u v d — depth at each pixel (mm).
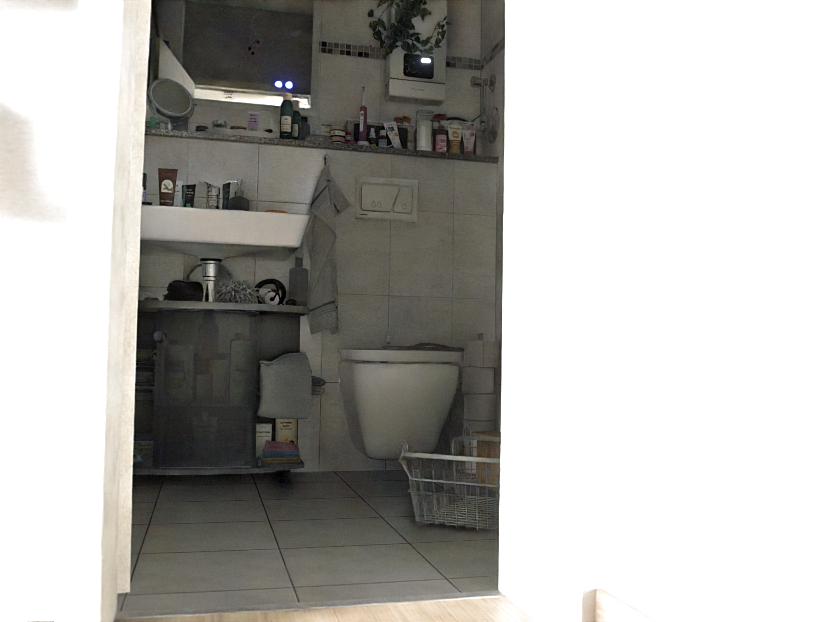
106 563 1170
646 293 1229
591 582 1328
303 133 3086
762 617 944
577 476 1312
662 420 1175
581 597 1305
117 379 1269
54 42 1144
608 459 1329
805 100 902
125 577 1384
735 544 1000
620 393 1298
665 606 1147
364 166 3040
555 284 1317
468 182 3147
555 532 1298
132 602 1376
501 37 3176
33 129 1132
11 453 1106
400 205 3056
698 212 1102
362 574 1594
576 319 1324
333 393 2971
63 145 1142
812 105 891
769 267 956
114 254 1178
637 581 1225
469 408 2904
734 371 1016
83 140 1134
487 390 2898
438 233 3105
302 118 3161
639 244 1254
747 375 990
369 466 2994
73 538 1107
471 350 2915
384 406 2536
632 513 1248
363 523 2074
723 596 1019
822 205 873
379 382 2510
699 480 1080
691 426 1103
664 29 1196
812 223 887
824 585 850
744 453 990
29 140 1130
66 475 1109
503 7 3162
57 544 1102
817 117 883
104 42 1147
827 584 845
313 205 2917
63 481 1107
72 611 1102
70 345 1118
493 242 3163
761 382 964
